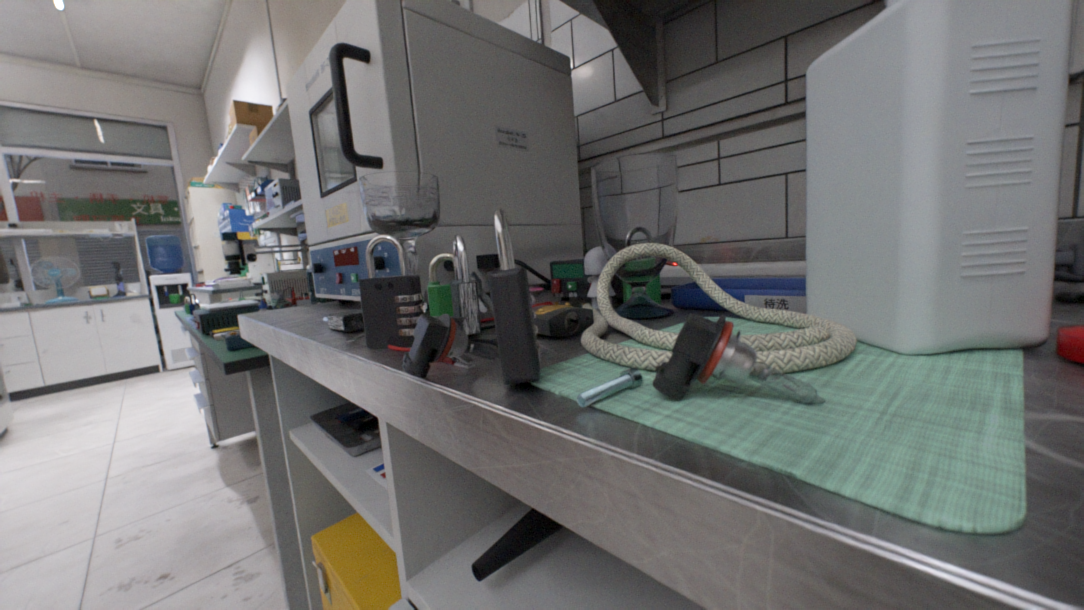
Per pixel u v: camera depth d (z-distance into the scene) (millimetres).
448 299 447
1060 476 105
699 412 156
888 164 203
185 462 1975
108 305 3672
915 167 190
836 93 235
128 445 2238
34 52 3426
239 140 2490
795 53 575
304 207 754
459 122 547
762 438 133
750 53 615
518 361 197
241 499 1611
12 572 1295
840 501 102
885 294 210
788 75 585
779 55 589
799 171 595
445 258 450
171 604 1117
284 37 2180
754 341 221
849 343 203
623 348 220
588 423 158
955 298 192
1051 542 84
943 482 103
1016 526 88
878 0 510
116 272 3837
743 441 132
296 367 443
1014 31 177
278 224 2171
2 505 1709
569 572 390
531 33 925
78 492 1767
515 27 954
